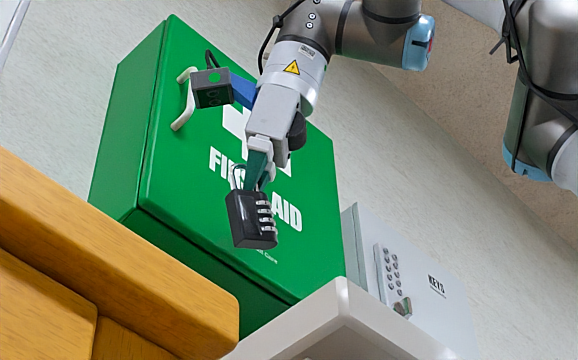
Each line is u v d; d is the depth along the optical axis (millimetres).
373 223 1477
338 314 529
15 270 277
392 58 934
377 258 1398
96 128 1179
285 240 1124
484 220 2158
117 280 298
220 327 322
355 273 1374
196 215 1007
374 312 553
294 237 1146
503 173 2438
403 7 897
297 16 942
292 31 933
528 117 794
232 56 1621
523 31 763
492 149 2381
